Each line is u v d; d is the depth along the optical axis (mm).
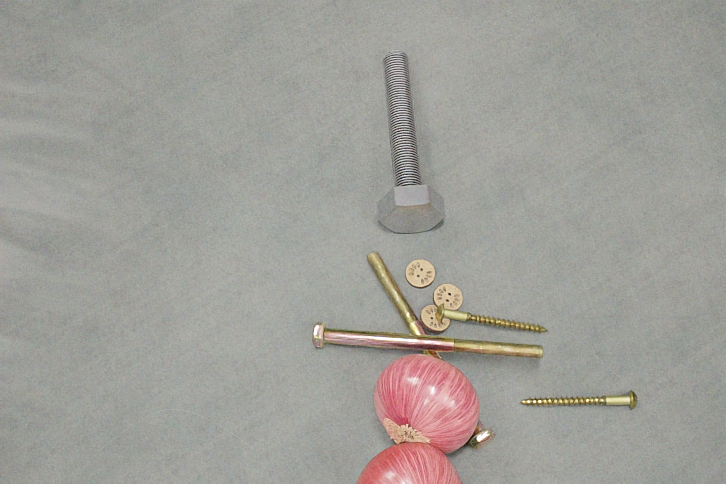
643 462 785
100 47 896
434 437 746
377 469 732
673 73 889
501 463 785
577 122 874
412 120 854
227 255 836
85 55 893
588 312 822
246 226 844
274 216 847
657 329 818
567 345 813
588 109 878
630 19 905
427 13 907
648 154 865
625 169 860
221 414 796
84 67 890
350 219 846
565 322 819
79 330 817
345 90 883
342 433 792
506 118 875
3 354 811
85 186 855
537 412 797
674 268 833
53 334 816
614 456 786
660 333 817
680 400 800
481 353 790
